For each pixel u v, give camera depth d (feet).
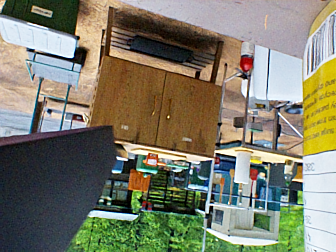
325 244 0.878
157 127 6.695
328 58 0.880
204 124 7.077
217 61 7.815
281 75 3.072
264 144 21.100
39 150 0.172
